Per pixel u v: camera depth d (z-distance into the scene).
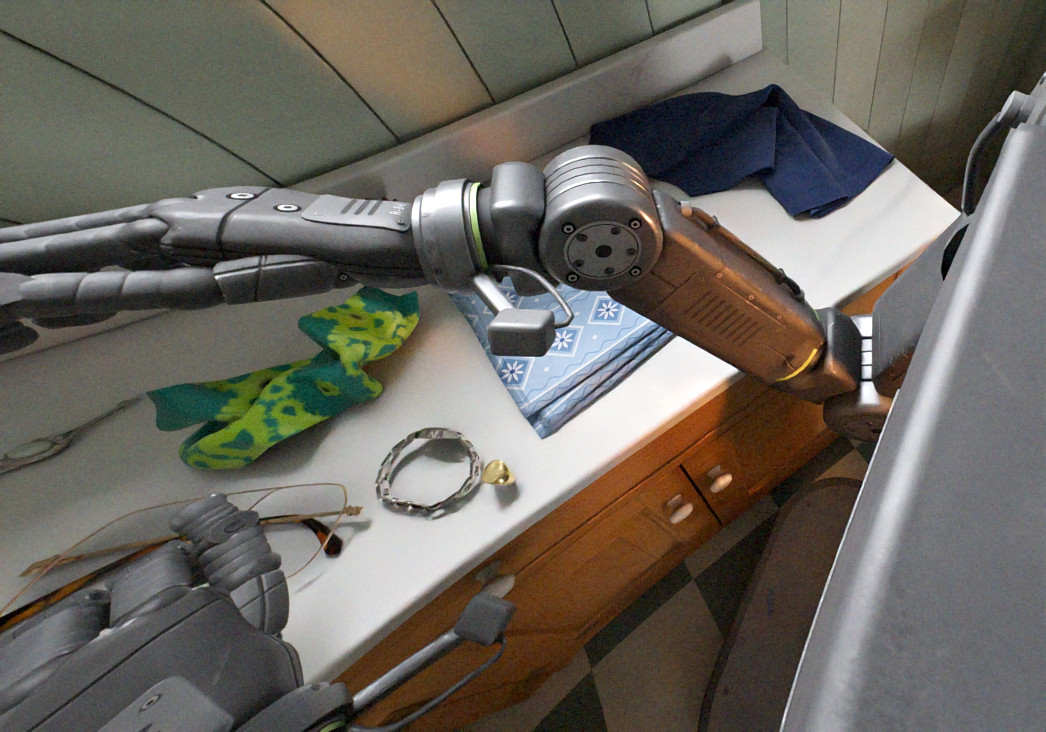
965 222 0.219
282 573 0.384
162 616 0.356
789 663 0.844
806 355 0.434
